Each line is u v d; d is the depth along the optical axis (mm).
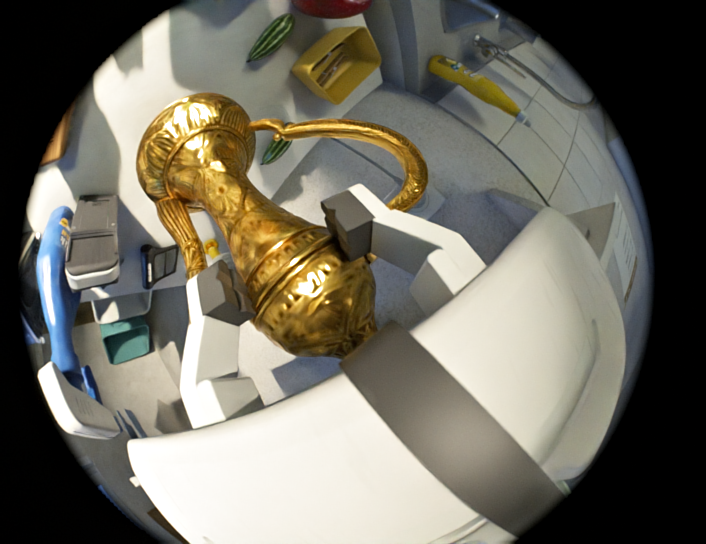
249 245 67
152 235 188
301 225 72
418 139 285
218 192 81
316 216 371
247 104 156
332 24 89
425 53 143
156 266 214
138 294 602
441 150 274
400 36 118
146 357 771
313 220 374
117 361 518
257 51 85
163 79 52
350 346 68
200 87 94
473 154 252
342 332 62
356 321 64
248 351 481
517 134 193
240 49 79
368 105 304
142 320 633
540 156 180
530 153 191
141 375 661
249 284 65
